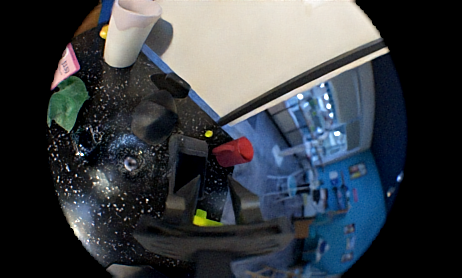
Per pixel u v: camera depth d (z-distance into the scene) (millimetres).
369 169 2427
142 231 74
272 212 1968
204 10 260
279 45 296
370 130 2332
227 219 1251
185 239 69
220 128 478
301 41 264
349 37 182
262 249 84
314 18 198
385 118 1385
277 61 335
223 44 337
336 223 2387
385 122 1418
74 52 115
